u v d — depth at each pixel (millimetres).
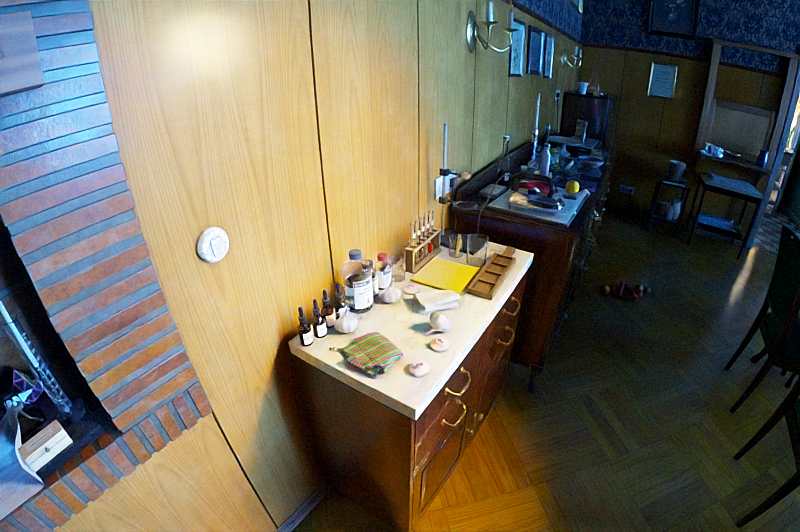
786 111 2397
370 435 937
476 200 1631
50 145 410
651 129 3349
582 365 1940
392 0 932
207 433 828
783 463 1193
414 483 983
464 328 995
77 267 492
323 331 968
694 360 1874
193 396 745
